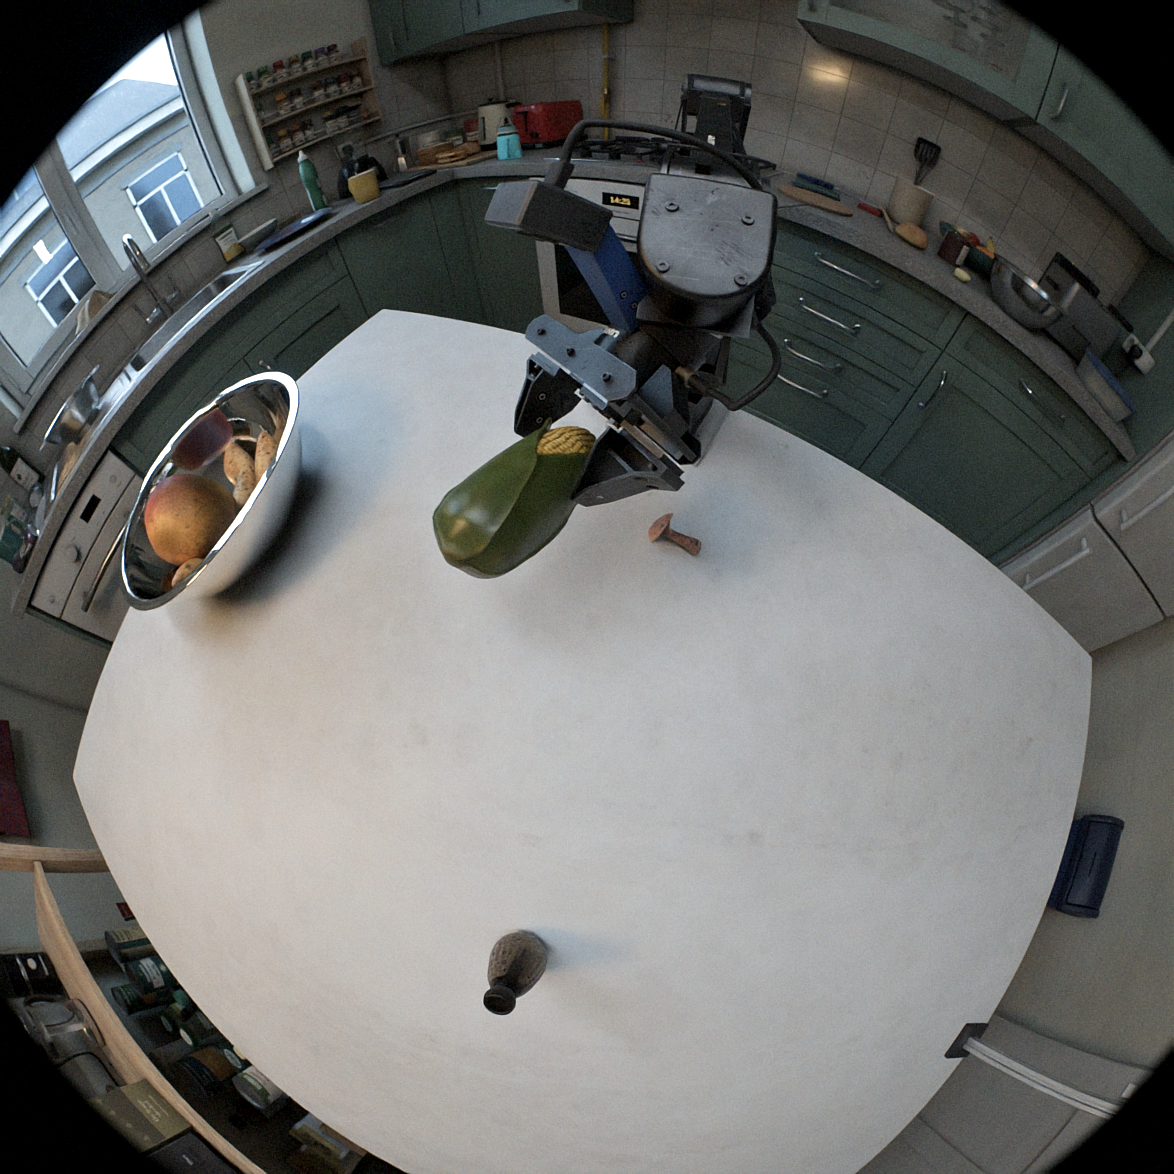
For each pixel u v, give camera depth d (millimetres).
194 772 332
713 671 393
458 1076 222
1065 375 434
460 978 278
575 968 288
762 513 459
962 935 264
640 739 371
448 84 690
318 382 572
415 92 641
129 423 451
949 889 292
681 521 453
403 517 457
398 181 691
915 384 794
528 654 399
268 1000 227
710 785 354
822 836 331
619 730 374
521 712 379
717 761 362
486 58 561
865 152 559
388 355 585
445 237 974
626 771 360
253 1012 211
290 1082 165
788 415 1159
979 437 776
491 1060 237
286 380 389
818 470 486
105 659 820
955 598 422
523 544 213
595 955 294
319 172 687
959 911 278
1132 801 457
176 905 252
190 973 209
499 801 348
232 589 425
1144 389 305
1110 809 543
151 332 549
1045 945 482
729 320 181
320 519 460
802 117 551
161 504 294
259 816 324
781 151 705
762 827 338
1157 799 346
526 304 1257
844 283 690
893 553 443
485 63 587
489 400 527
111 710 345
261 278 553
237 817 319
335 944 278
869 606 418
